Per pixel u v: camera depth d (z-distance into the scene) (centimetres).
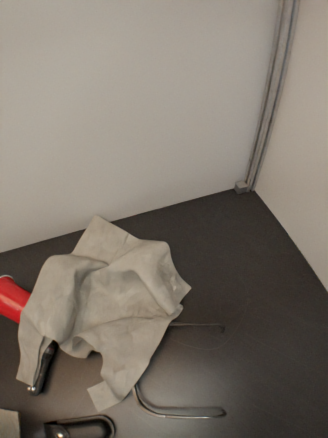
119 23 27.8
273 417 29.2
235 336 40.3
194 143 50.3
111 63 32.2
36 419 29.2
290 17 30.5
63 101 34.1
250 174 60.9
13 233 51.1
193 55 35.1
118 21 27.5
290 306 43.1
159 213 61.6
